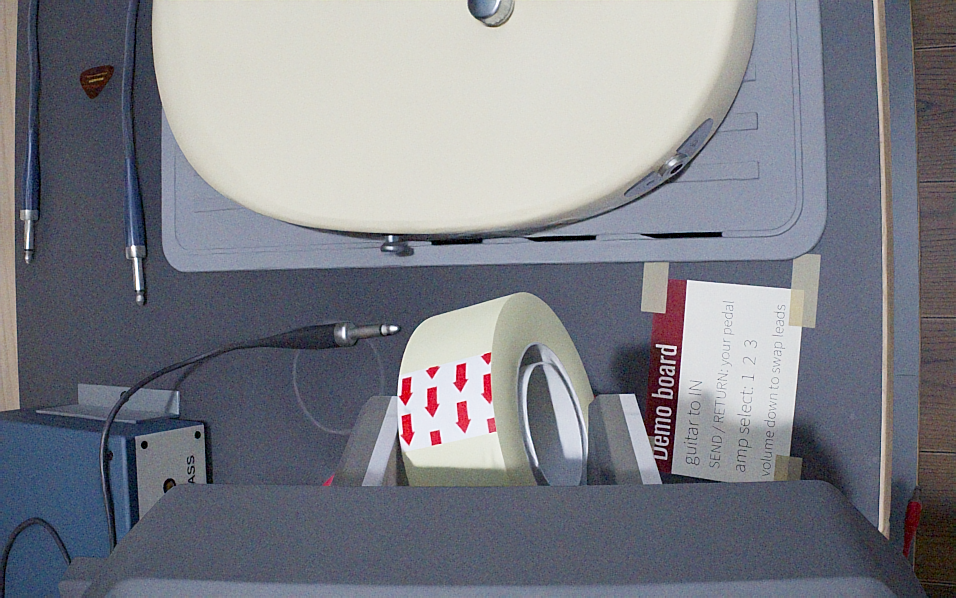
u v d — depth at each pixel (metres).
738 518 0.125
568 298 0.487
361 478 0.161
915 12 1.125
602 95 0.423
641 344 0.469
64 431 0.563
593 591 0.113
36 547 0.582
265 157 0.514
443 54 0.460
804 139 0.425
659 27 0.410
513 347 0.186
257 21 0.515
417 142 0.469
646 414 0.469
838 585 0.112
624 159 0.420
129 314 0.636
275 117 0.510
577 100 0.429
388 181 0.477
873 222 0.416
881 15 0.423
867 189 0.417
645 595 0.113
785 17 0.427
